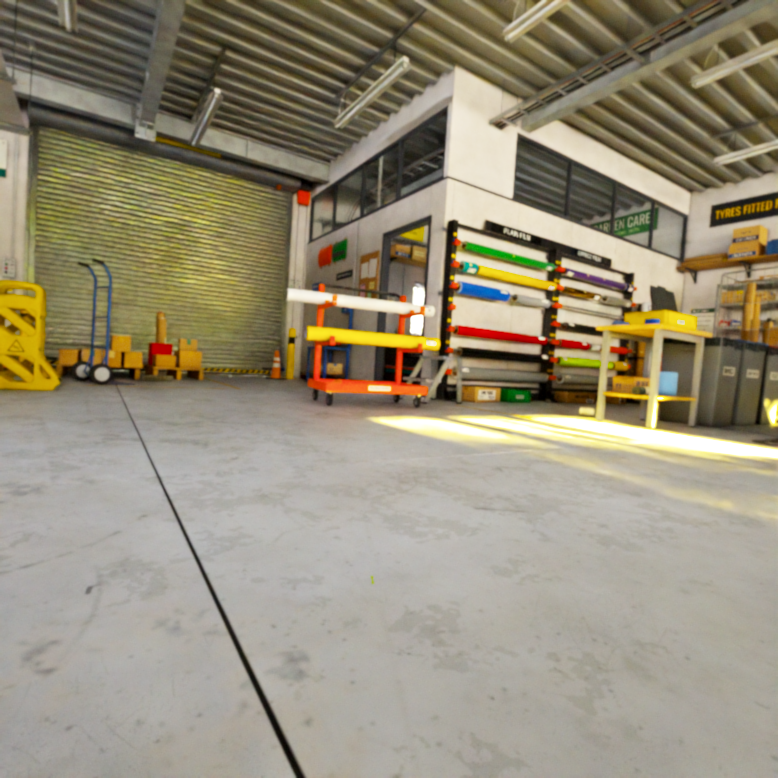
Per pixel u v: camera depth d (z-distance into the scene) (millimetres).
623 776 423
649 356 4171
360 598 718
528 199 9001
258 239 8049
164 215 7232
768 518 1298
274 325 8315
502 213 5652
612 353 7132
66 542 847
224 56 5153
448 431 2662
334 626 638
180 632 600
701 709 517
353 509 1150
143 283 7137
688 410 4119
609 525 1151
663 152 6676
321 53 5108
